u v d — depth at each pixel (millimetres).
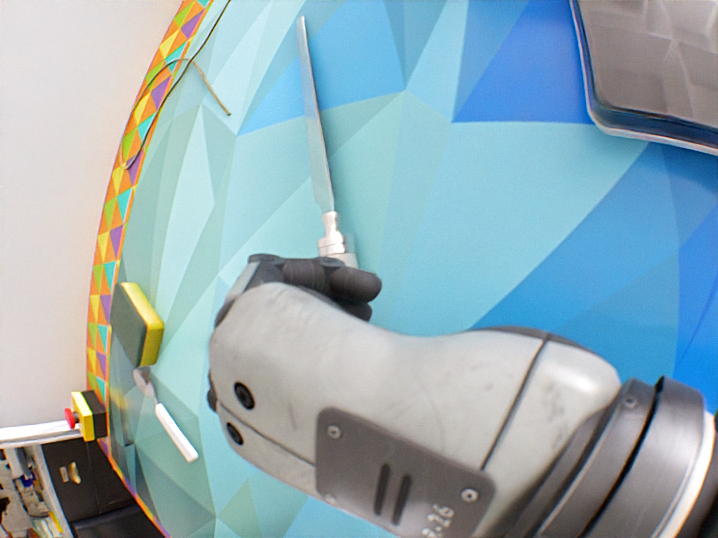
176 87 387
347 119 258
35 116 315
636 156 162
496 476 54
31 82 282
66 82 336
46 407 457
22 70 257
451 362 67
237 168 313
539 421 55
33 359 422
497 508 54
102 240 480
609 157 172
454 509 57
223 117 329
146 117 425
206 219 332
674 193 150
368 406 69
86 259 487
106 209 477
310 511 266
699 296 141
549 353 64
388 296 238
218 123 333
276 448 85
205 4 385
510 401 59
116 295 375
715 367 129
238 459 308
